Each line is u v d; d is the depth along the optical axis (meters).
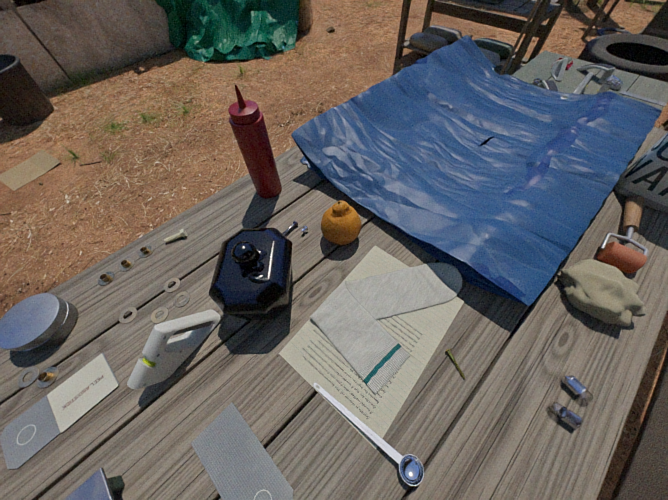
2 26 2.274
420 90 0.632
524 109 0.631
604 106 0.563
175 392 0.348
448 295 0.406
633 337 0.364
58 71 2.643
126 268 0.457
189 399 0.343
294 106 2.344
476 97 0.661
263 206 0.527
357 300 0.407
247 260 0.329
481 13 2.427
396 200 0.485
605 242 0.425
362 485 0.290
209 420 0.329
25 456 0.314
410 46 2.633
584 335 0.368
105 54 2.801
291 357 0.366
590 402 0.324
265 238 0.371
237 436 0.317
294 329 0.388
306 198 0.535
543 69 1.365
